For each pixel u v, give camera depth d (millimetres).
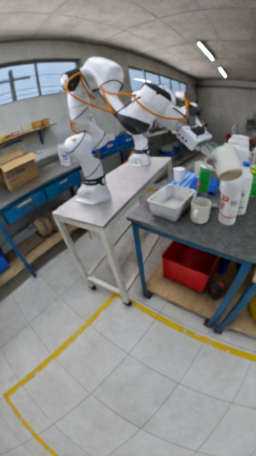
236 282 612
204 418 410
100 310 1200
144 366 802
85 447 273
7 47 877
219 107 5223
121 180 1160
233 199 587
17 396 519
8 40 813
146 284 1191
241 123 5042
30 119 1610
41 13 596
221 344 821
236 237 594
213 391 559
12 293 1350
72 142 695
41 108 1661
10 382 604
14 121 1458
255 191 804
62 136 2063
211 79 4670
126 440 345
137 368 794
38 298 1311
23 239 1776
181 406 523
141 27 1333
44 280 1492
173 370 749
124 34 1528
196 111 408
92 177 854
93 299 1291
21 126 1454
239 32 1036
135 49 2185
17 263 1444
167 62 3069
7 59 983
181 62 3018
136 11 915
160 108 434
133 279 1191
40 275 1549
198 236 637
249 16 567
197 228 677
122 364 826
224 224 670
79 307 1232
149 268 1505
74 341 979
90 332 1043
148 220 770
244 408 374
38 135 1780
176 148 4094
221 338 858
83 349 927
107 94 474
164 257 1134
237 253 530
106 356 881
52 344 947
